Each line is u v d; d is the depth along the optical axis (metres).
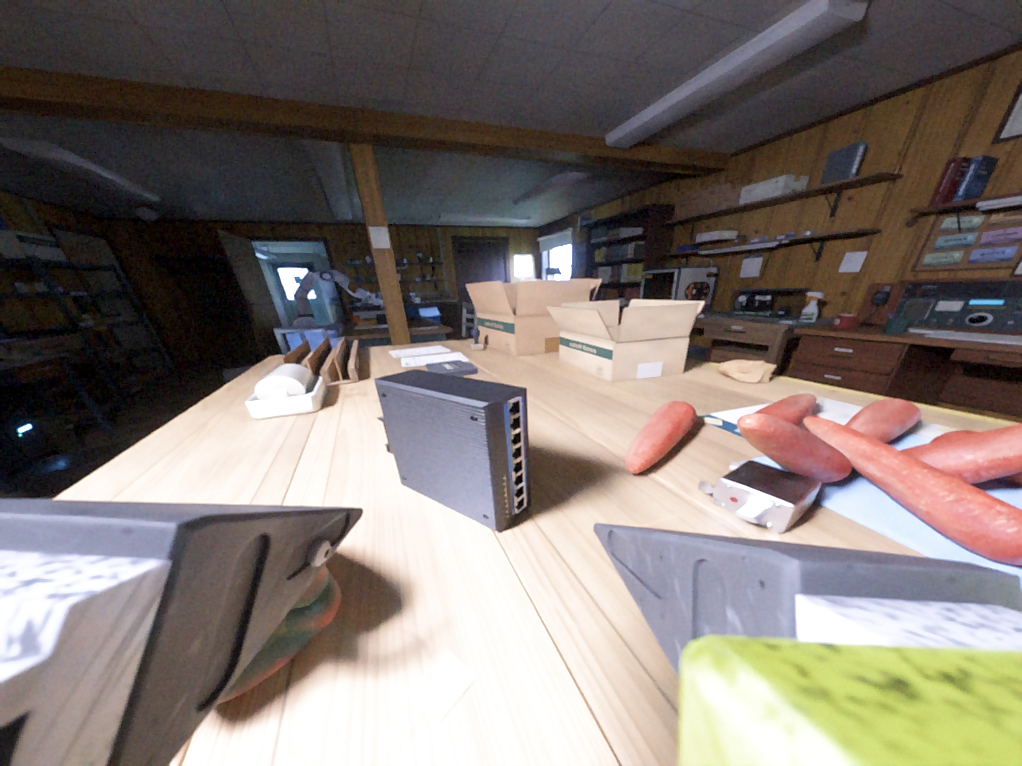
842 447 0.263
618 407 0.456
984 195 1.641
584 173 2.788
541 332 0.817
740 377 0.542
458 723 0.130
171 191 3.007
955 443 0.240
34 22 1.162
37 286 2.556
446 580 0.194
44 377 1.929
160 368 4.218
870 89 1.791
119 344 3.619
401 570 0.203
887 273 2.001
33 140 1.978
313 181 2.891
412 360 0.813
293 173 2.684
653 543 0.061
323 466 0.329
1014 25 1.360
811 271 2.335
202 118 1.628
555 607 0.176
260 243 6.084
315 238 4.574
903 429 0.317
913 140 1.802
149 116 1.592
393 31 1.264
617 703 0.134
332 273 3.123
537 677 0.144
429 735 0.127
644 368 0.578
